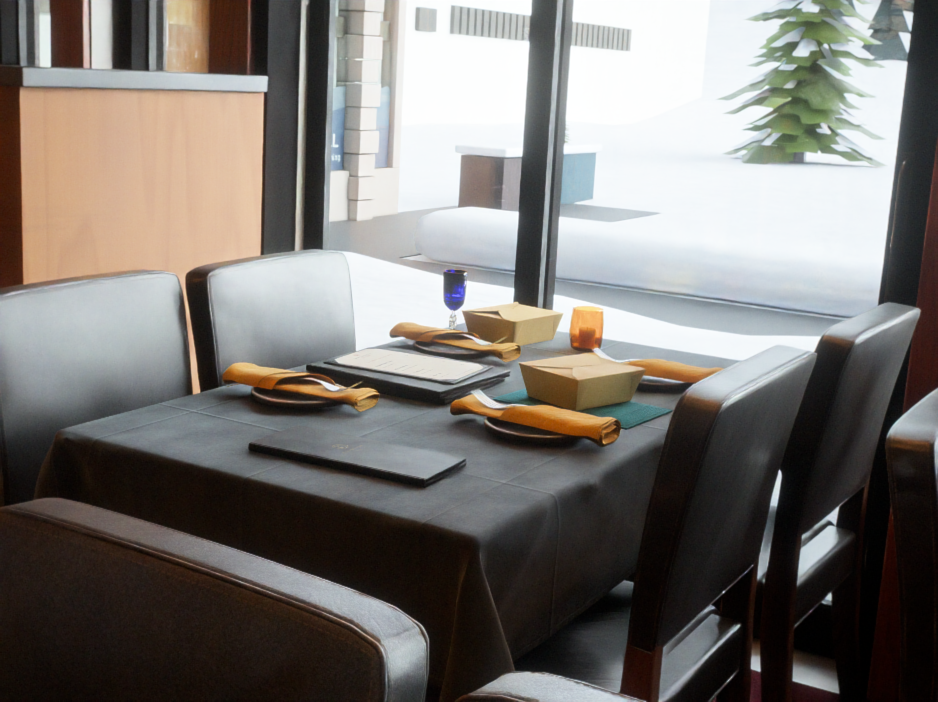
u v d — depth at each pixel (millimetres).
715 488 1763
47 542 1089
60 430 1998
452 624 1669
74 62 3840
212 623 985
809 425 2188
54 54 3877
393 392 2309
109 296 2277
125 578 1038
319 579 1004
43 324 2147
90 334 2232
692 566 1792
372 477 1848
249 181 3502
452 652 1632
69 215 2979
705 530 1792
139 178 3151
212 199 3386
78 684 1055
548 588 1827
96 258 3070
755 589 2139
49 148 2900
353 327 2827
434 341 2668
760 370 1824
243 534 1827
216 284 2456
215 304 2451
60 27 3847
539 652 1940
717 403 1671
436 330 2682
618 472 1992
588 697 836
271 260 2605
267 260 2594
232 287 2491
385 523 1692
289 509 1776
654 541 1732
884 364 2355
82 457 1962
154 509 1906
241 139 3448
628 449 2056
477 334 2830
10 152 2851
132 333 2315
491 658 1626
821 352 2156
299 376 2279
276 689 948
